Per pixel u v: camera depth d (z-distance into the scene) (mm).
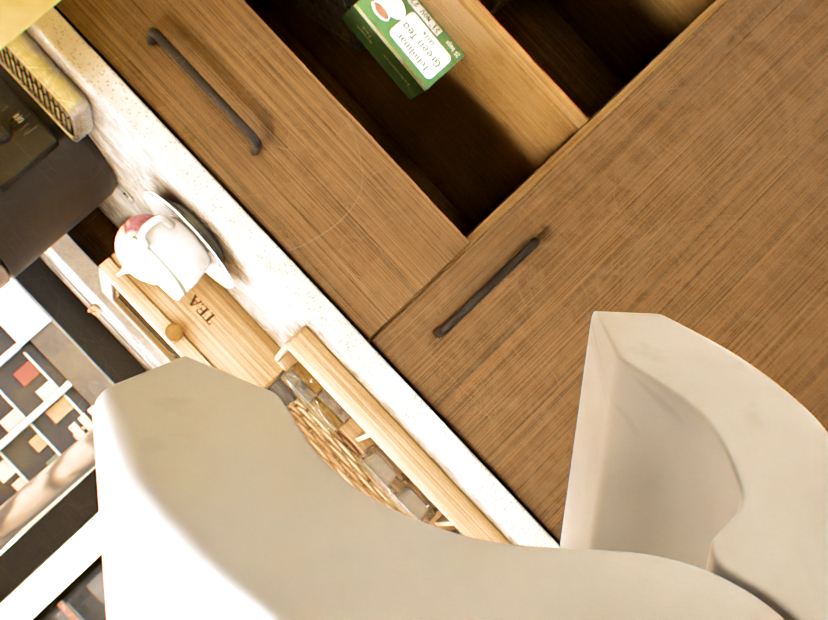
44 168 1666
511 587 166
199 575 168
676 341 231
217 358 1718
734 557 173
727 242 1599
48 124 1662
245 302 1696
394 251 1522
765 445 195
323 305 1486
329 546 171
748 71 1638
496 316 1533
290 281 1484
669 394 210
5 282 1725
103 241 2054
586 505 246
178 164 1480
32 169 1659
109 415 208
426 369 1508
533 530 1492
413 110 1980
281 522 175
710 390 211
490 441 1509
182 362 222
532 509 1506
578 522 254
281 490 181
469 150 1929
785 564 173
